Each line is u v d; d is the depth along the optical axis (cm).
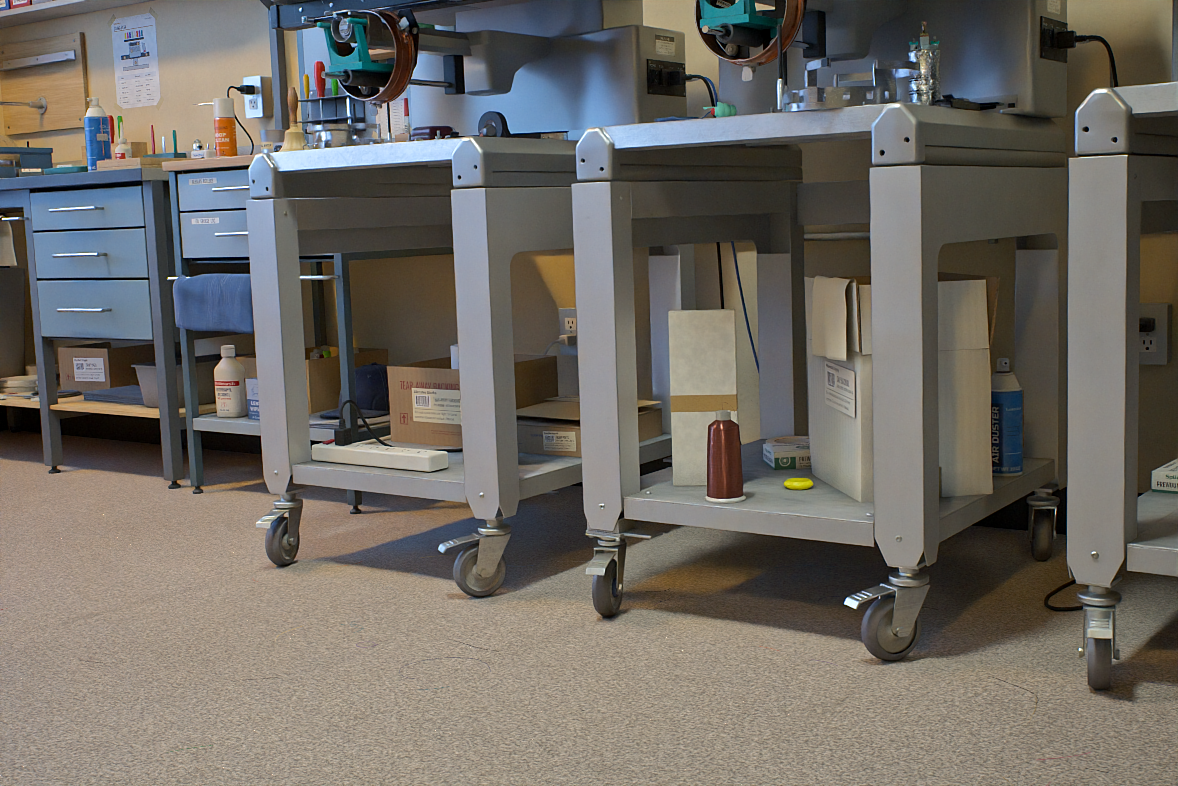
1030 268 259.2
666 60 293.1
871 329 225.6
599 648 225.5
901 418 208.7
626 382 239.8
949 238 212.4
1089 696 195.8
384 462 275.4
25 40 473.9
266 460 288.3
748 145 269.3
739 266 327.1
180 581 278.3
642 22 305.0
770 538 296.5
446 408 299.5
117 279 422.3
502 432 253.6
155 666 224.5
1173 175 206.2
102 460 429.9
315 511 341.6
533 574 273.7
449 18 323.7
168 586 274.7
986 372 229.1
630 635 231.8
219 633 241.6
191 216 358.5
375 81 265.6
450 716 197.0
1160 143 200.4
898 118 203.8
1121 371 192.2
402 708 201.0
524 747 184.5
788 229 293.0
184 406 389.6
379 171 302.1
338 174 292.4
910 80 238.5
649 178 243.2
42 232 397.6
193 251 359.7
